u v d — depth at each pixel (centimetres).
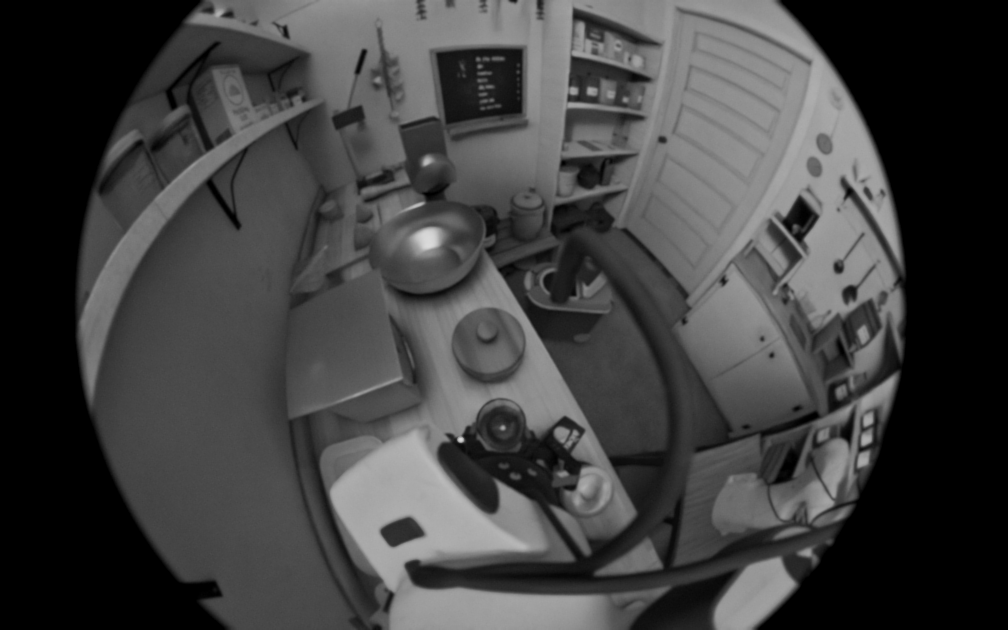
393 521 5.9
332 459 34.9
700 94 69.2
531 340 49.0
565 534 5.1
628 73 93.6
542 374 44.9
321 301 33.4
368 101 73.4
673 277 165.6
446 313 53.6
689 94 75.7
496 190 147.5
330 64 49.8
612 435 108.2
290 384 25.5
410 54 62.7
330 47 43.0
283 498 21.0
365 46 50.7
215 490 9.1
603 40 66.0
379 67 60.2
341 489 6.5
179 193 6.8
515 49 73.8
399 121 88.5
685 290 157.7
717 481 30.7
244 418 22.4
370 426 39.8
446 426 40.1
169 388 8.8
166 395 7.9
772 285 62.0
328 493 29.7
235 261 30.6
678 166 118.2
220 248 25.7
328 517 26.8
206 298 20.8
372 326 30.4
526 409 41.3
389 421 40.6
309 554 16.6
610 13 55.0
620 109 99.5
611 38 63.8
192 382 13.7
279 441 28.4
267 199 45.5
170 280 12.2
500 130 113.6
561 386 43.3
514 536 5.2
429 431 7.8
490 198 150.9
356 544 25.0
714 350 99.3
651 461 51.5
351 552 23.0
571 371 131.2
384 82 69.3
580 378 128.4
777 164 46.0
